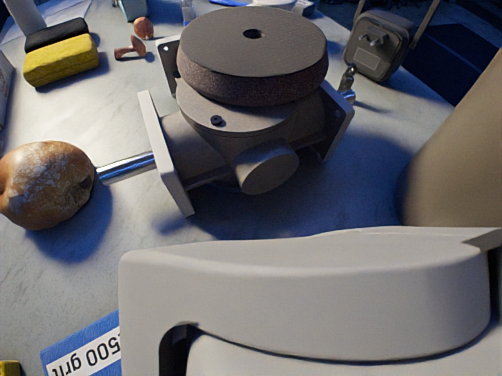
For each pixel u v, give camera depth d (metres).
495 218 0.119
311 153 0.269
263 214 0.228
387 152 0.272
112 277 0.193
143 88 0.331
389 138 0.285
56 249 0.204
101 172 0.192
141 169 0.202
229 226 0.221
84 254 0.203
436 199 0.166
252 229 0.219
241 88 0.167
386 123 0.299
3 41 0.436
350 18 2.438
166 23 0.445
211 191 0.241
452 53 2.138
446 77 1.881
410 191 0.203
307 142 0.223
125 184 0.243
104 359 0.143
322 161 0.254
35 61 0.316
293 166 0.207
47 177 0.189
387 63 0.310
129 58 0.375
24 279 0.187
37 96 0.325
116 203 0.231
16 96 0.326
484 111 0.120
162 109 0.306
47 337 0.164
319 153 0.253
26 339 0.161
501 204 0.113
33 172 0.183
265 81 0.164
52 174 0.193
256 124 0.172
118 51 0.361
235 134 0.170
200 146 0.188
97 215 0.224
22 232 0.211
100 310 0.179
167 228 0.218
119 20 0.459
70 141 0.275
